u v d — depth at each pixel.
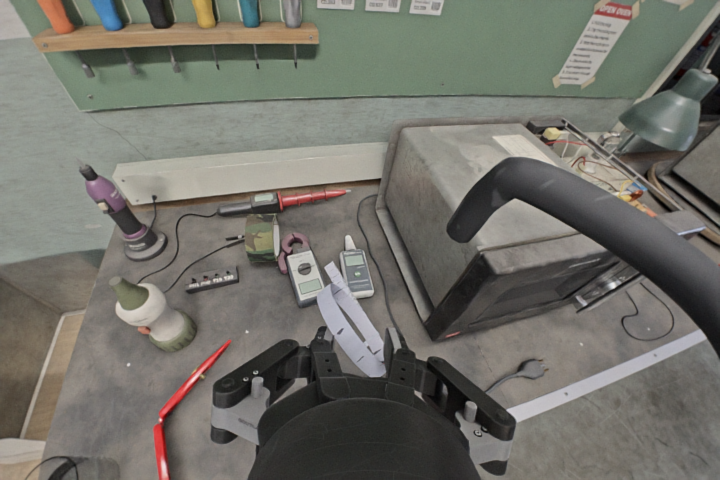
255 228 0.574
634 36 0.723
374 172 0.841
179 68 0.507
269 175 0.751
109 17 0.414
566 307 0.643
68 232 0.779
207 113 0.633
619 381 1.417
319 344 0.163
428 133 0.570
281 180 0.775
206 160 0.699
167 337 0.470
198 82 0.565
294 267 0.611
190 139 0.670
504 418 0.112
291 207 0.771
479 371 0.534
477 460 0.107
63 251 0.827
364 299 0.612
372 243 0.715
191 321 0.517
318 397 0.115
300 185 0.807
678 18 0.704
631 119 0.563
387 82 0.671
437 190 0.475
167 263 0.624
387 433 0.066
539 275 0.385
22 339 0.748
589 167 0.868
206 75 0.559
